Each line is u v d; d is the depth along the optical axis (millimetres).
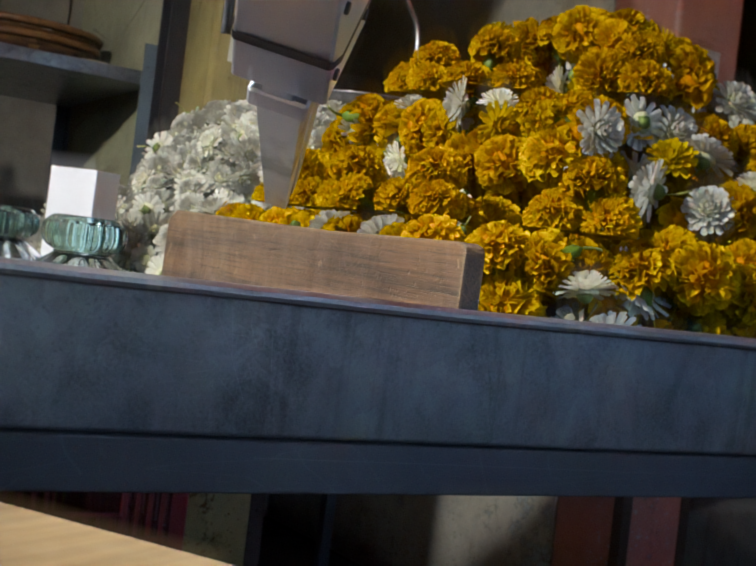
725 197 922
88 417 574
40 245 1513
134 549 354
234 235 1014
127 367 583
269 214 1042
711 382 793
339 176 1025
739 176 961
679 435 782
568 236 971
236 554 2395
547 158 931
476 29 3704
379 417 661
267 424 625
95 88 2662
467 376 690
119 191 1725
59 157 3068
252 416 620
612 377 748
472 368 691
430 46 1136
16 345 554
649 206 927
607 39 1054
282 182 633
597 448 750
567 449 741
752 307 830
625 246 929
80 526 375
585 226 833
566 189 842
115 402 581
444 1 3878
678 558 3044
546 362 720
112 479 585
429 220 863
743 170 1006
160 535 1980
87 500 2411
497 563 3335
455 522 3524
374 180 1004
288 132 587
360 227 899
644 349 760
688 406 784
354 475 657
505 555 3308
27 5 3960
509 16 3563
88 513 1908
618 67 985
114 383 580
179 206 1340
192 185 1356
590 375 739
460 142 997
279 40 526
